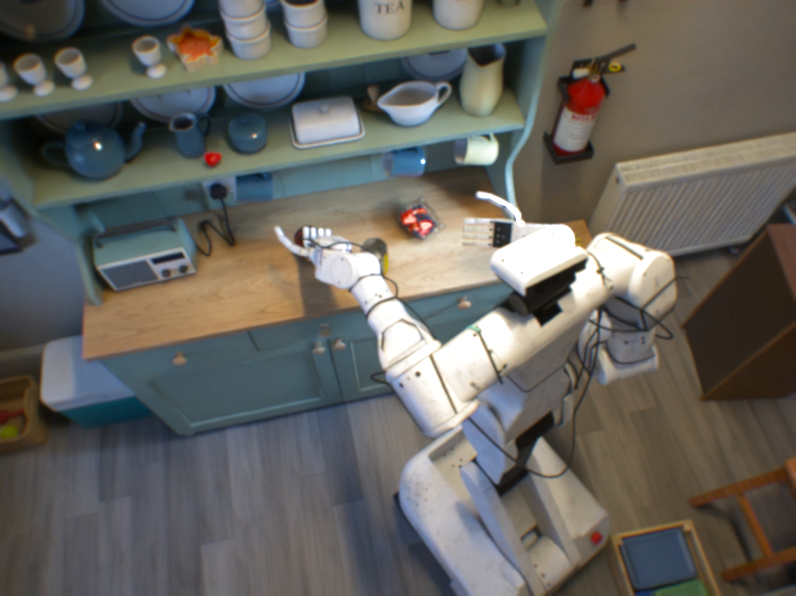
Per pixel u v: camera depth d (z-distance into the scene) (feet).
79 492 7.792
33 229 6.200
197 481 7.860
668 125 6.982
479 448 4.732
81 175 4.897
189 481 7.860
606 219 7.722
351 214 6.326
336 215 6.322
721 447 8.066
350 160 6.172
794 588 6.986
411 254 6.092
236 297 5.859
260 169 4.964
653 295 3.690
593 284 3.481
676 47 5.959
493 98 5.004
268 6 4.433
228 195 6.226
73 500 7.744
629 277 3.603
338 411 8.309
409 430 8.182
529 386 3.790
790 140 7.399
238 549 7.468
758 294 6.999
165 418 7.293
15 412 8.178
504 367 3.312
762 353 6.952
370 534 7.552
